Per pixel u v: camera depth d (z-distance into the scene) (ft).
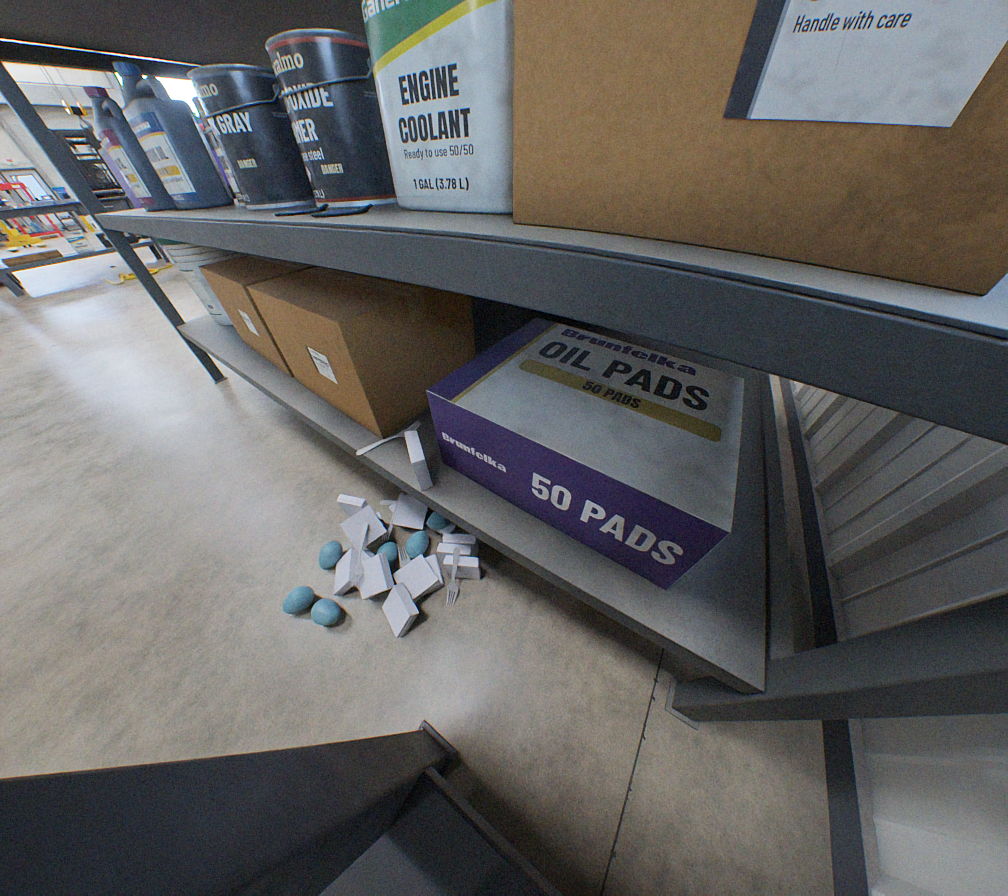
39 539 2.640
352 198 1.388
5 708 1.701
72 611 2.180
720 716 1.495
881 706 0.786
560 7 0.476
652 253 0.527
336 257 0.995
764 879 1.295
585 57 0.505
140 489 3.148
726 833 1.423
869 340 0.403
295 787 0.557
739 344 0.510
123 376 5.061
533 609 2.358
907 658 0.707
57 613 2.160
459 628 2.248
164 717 1.746
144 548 2.626
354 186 1.357
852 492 2.457
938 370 0.375
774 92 0.421
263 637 2.139
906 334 0.376
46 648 1.976
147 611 2.221
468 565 2.351
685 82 0.465
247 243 1.300
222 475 3.333
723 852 1.373
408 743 1.314
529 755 1.698
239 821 0.406
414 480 2.018
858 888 1.168
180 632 2.126
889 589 1.779
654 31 0.443
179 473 3.341
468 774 1.631
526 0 0.489
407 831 1.016
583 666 2.056
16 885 0.204
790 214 0.501
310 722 1.785
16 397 4.577
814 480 2.981
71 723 1.680
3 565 2.426
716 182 0.528
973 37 0.303
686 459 1.305
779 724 1.757
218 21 2.416
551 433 1.431
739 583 1.491
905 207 0.421
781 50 0.391
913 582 1.647
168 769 0.390
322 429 2.452
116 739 1.645
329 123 1.184
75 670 1.891
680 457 1.315
